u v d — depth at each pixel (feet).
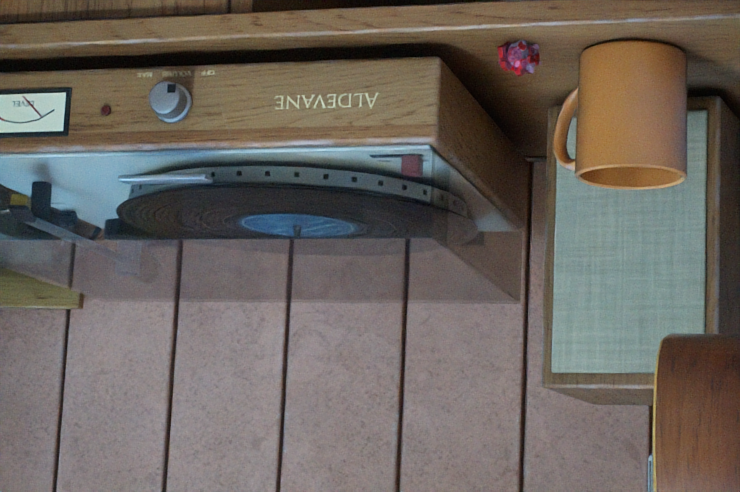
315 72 4.153
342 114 4.112
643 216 4.392
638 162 3.939
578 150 4.055
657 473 2.807
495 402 5.274
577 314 4.415
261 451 5.461
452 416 5.304
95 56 4.380
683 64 4.051
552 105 4.657
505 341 5.301
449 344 5.350
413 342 5.385
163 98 4.181
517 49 4.043
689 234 4.335
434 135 4.037
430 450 5.304
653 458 2.808
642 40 4.003
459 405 5.304
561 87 4.469
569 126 4.262
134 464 5.574
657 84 3.982
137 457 5.576
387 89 4.091
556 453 5.189
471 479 5.250
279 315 5.531
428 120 4.046
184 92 4.219
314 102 4.139
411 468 5.310
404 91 4.077
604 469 5.139
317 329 5.483
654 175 4.172
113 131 4.280
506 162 4.817
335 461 5.383
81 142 4.300
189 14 4.237
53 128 4.323
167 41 4.216
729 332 4.398
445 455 5.287
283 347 5.513
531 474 5.199
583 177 4.131
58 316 5.755
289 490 5.408
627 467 5.120
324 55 4.272
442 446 5.295
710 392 2.799
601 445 5.155
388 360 5.396
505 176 4.802
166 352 5.616
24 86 4.377
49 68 4.517
